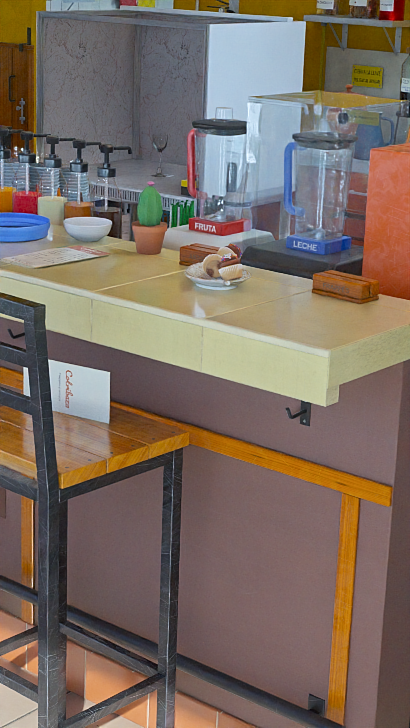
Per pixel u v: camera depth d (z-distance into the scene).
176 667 3.027
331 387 2.390
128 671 3.219
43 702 2.659
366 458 2.676
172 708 2.950
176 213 3.452
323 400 2.387
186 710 3.121
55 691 2.661
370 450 2.666
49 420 2.491
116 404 3.066
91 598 3.264
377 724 2.803
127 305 2.633
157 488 3.053
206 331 2.525
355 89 6.303
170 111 5.981
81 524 3.235
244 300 2.670
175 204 3.474
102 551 3.208
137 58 6.008
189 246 2.942
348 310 2.625
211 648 3.045
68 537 3.273
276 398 2.789
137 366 3.018
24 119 7.630
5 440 2.698
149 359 2.991
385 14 5.957
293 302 2.669
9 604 3.465
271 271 2.916
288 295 2.722
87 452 2.652
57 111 5.719
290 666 2.908
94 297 2.685
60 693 3.179
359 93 6.293
